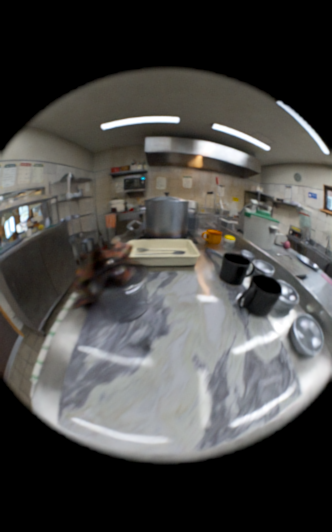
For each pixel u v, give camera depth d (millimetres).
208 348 191
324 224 821
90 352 167
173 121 1013
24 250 632
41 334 763
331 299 193
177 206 616
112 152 2002
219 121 860
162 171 2382
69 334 189
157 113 829
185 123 1101
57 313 1094
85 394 90
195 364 165
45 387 60
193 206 2413
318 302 158
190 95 383
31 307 675
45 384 66
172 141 1497
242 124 735
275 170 1665
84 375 122
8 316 459
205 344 199
